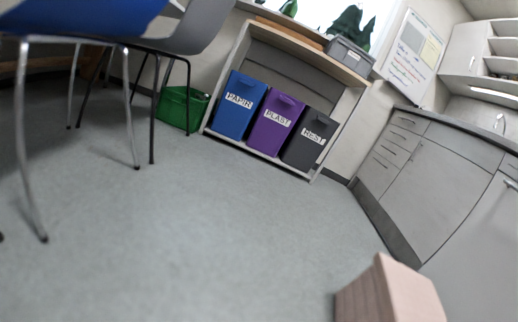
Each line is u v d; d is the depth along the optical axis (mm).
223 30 1199
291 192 1061
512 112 473
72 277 247
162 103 1074
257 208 789
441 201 693
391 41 1080
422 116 990
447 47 937
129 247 391
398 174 1092
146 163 703
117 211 456
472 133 564
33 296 153
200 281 412
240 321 359
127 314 261
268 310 411
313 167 1639
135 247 401
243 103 1116
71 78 467
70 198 389
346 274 642
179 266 421
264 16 1110
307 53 1011
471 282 355
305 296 490
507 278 196
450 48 900
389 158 1236
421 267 647
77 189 426
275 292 469
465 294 354
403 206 952
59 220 321
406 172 1023
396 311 261
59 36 201
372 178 1357
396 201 1026
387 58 1141
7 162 289
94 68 1161
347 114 1413
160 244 447
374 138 1473
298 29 1104
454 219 580
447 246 557
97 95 1032
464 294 358
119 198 496
